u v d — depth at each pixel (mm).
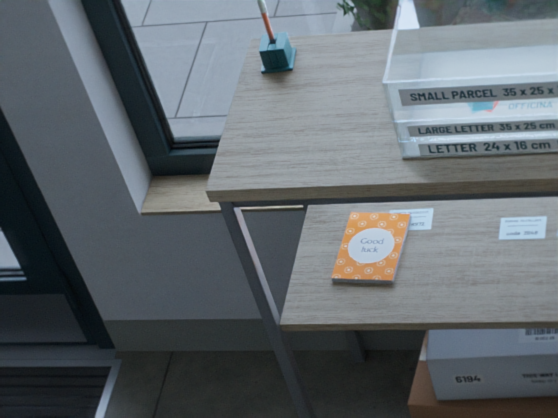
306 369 3698
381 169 2746
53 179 3477
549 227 3084
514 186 2667
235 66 4521
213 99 4444
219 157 2865
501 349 3153
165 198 3514
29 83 3280
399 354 3664
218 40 4620
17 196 3544
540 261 3031
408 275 3085
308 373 3688
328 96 2909
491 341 3173
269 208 3418
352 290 3092
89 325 3830
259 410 3647
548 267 3016
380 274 3088
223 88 4466
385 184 2720
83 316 3816
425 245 3128
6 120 3374
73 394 3808
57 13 3146
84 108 3303
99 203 3506
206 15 4716
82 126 3342
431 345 3201
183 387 3748
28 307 3824
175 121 4417
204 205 3470
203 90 4481
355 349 3642
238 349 3783
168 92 4511
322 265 3156
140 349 3854
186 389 3742
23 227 3617
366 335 3658
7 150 3439
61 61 3219
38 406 3810
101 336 3852
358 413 3575
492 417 3238
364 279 3090
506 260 3052
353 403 3598
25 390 3853
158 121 3471
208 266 3591
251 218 3450
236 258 3554
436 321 2989
